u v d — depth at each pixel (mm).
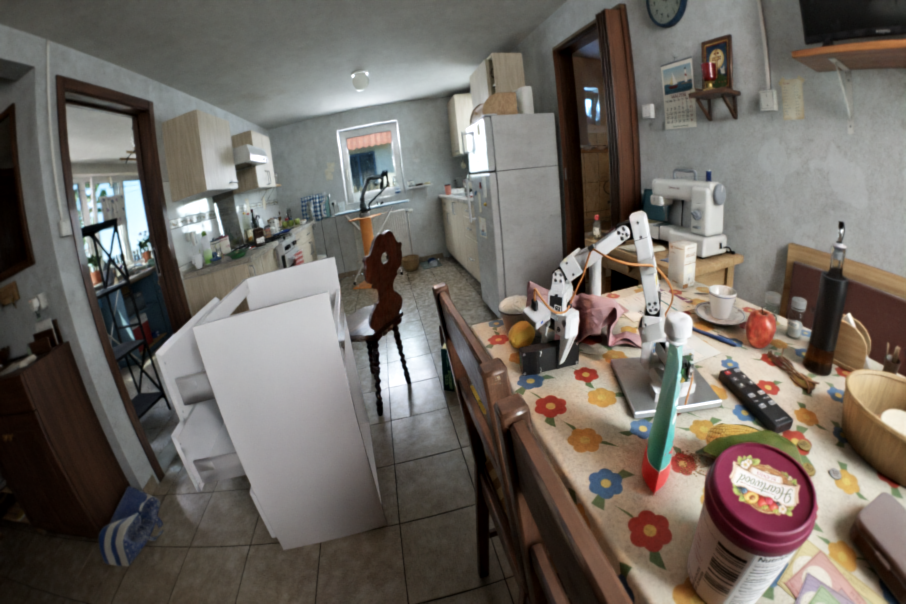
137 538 1052
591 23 1718
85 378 1064
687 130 1318
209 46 1604
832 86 601
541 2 1974
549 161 2549
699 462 378
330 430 1070
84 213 2589
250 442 989
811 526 158
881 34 339
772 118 873
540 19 2266
